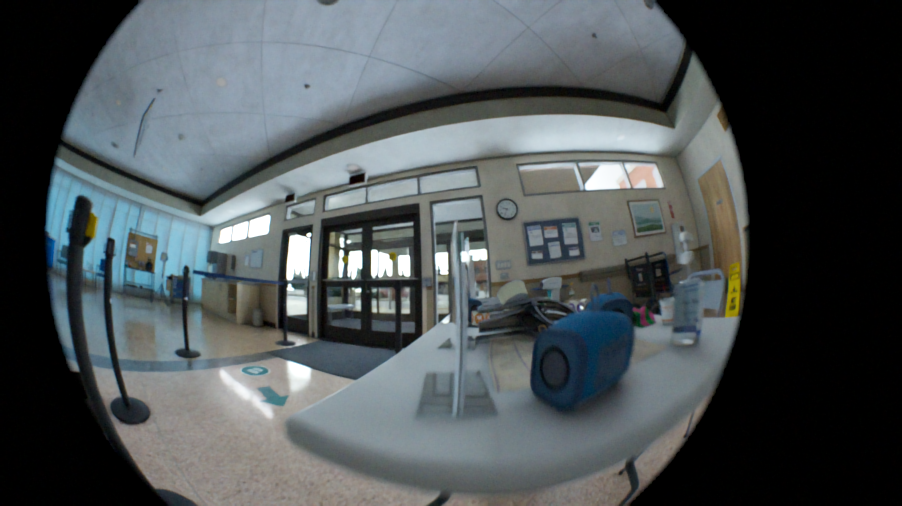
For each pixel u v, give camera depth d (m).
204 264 5.634
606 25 0.638
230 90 1.906
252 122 2.648
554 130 2.169
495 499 0.325
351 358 2.449
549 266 2.418
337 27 1.443
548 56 1.506
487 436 0.133
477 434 0.140
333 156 3.021
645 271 1.426
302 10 1.141
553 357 0.171
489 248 2.782
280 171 3.440
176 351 1.282
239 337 2.650
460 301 0.211
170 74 1.112
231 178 4.191
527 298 0.502
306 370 1.891
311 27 1.380
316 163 3.167
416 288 3.133
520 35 1.359
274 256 4.300
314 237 3.942
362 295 3.426
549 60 1.557
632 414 0.063
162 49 0.660
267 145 3.296
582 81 1.649
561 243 2.396
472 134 2.528
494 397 0.210
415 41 1.679
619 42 0.728
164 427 0.311
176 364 1.062
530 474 0.071
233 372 1.411
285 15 1.142
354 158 3.108
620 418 0.071
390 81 2.270
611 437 0.057
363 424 0.170
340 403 0.213
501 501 0.302
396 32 1.565
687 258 0.109
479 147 2.789
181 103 1.696
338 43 1.653
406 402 0.223
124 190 2.362
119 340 0.700
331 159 3.094
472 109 2.316
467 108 2.344
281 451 0.620
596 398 0.125
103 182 1.561
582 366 0.128
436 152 2.975
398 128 2.650
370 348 2.984
